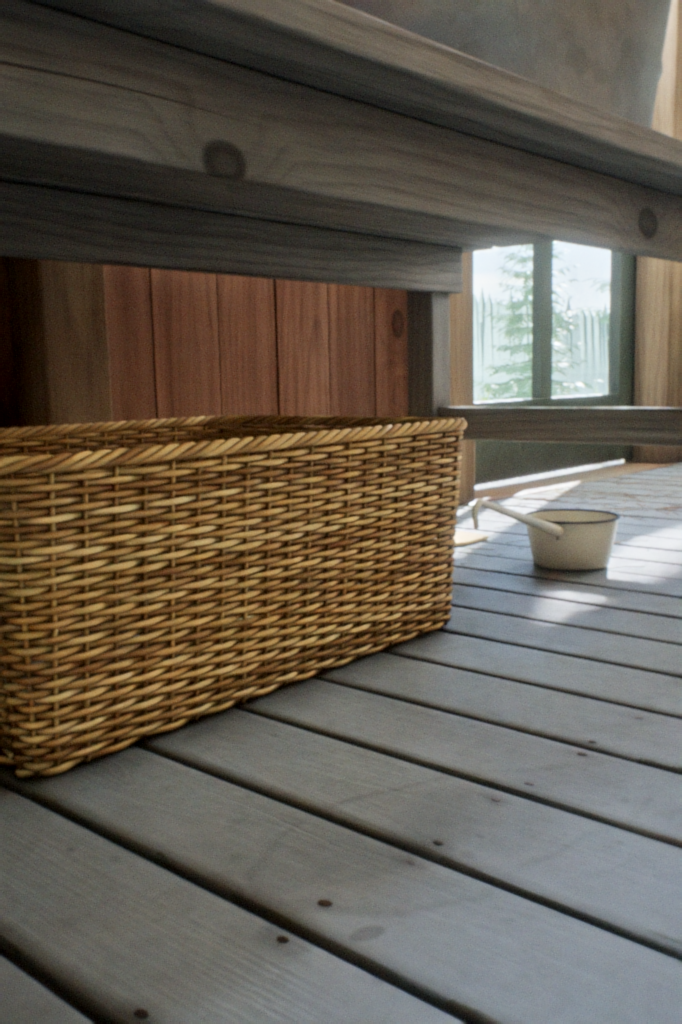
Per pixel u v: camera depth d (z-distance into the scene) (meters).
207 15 0.525
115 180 0.949
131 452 0.602
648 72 0.988
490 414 1.446
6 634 0.578
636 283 2.452
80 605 0.595
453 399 1.747
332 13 0.574
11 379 1.174
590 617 0.961
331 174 0.674
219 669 0.693
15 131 0.498
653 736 0.646
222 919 0.439
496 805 0.548
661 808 0.543
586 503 1.783
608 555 1.191
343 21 0.581
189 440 1.074
